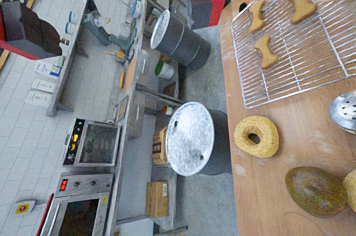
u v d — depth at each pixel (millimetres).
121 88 2015
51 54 77
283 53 384
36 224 1415
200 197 1604
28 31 67
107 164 1380
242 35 507
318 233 273
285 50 355
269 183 346
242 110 444
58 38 82
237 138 394
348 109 206
